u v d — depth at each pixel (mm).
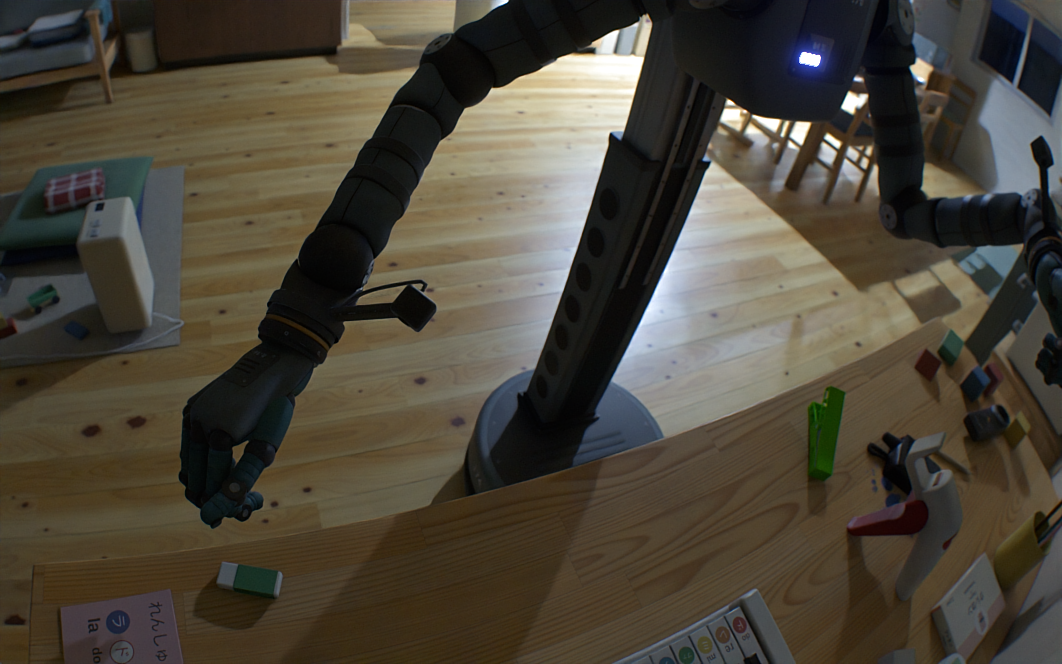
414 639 385
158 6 3035
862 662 306
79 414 1369
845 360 1535
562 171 2420
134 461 1274
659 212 774
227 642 378
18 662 865
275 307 430
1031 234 271
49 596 389
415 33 4033
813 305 1757
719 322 1685
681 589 402
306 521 1181
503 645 379
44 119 2832
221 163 2393
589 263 882
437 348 1592
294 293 425
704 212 2218
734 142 2852
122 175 2088
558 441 1099
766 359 1552
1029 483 380
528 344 1608
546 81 3338
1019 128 2431
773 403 555
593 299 882
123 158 2208
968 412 507
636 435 1104
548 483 493
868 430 512
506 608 403
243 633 384
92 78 3316
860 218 2298
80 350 1536
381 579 424
